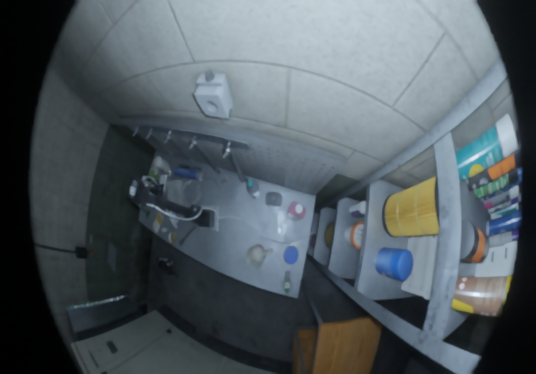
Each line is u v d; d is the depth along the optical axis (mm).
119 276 999
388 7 96
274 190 980
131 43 187
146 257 1571
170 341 977
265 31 203
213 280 1618
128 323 739
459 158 148
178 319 1395
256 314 1527
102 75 249
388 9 99
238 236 920
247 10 170
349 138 398
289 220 937
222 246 907
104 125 727
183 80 338
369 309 328
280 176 816
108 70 240
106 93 368
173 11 154
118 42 162
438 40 75
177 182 980
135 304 1130
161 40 209
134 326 778
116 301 849
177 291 1564
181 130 583
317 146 494
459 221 115
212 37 220
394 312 1407
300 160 575
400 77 177
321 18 159
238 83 332
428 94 161
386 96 228
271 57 250
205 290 1586
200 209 847
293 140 507
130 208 1264
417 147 265
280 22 183
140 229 1458
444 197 165
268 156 626
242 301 1564
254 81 317
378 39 147
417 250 388
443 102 145
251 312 1533
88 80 231
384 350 1258
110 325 515
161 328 1061
